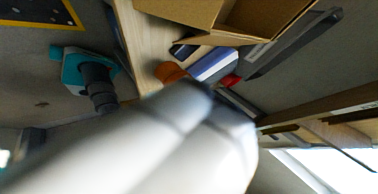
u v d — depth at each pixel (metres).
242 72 0.433
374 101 0.219
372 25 0.301
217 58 0.326
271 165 0.795
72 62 0.668
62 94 1.037
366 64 0.333
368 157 0.294
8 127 1.092
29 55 0.675
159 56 0.266
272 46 0.321
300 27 0.263
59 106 1.152
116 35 0.661
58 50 0.652
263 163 0.850
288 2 0.169
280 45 0.306
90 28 0.694
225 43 0.205
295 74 0.474
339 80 0.387
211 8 0.094
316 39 0.388
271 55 0.328
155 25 0.196
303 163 0.697
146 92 0.390
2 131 1.038
